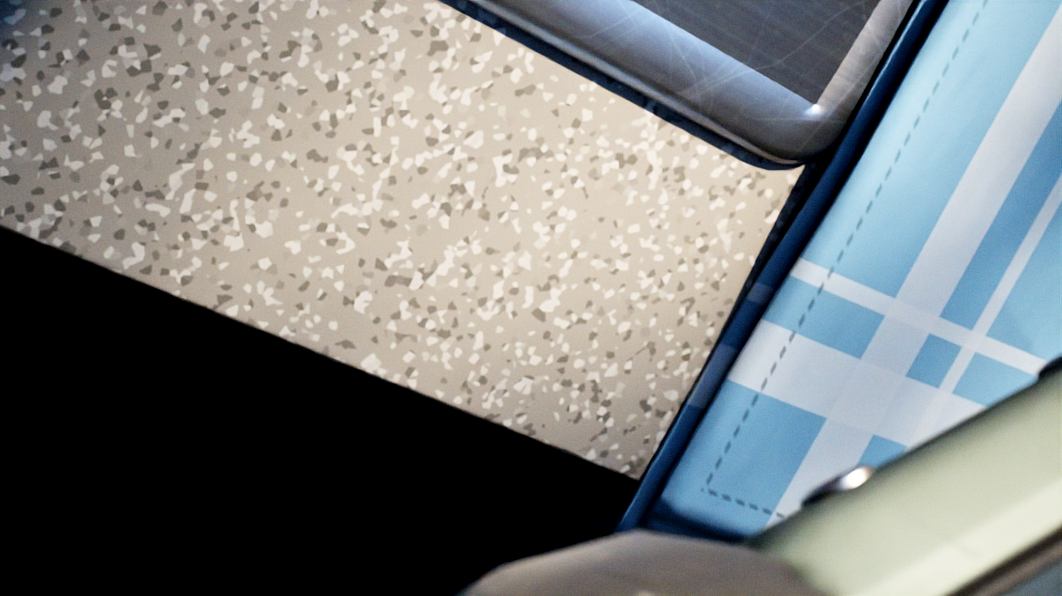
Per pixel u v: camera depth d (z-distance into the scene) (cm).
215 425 155.4
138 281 45.7
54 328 146.7
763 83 49.8
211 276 46.3
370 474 162.9
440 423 163.5
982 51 51.2
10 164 43.3
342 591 141.3
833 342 53.4
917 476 5.0
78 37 42.8
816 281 52.2
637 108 49.0
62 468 151.7
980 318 55.5
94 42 42.9
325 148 46.1
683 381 53.0
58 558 154.8
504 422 51.3
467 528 145.1
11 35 42.2
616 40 47.5
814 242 51.5
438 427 163.6
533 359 50.8
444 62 46.4
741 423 53.4
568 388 51.7
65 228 44.4
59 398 149.2
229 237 46.1
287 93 45.2
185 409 153.7
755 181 51.3
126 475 154.1
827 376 53.9
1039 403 5.3
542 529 145.9
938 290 54.3
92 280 146.3
